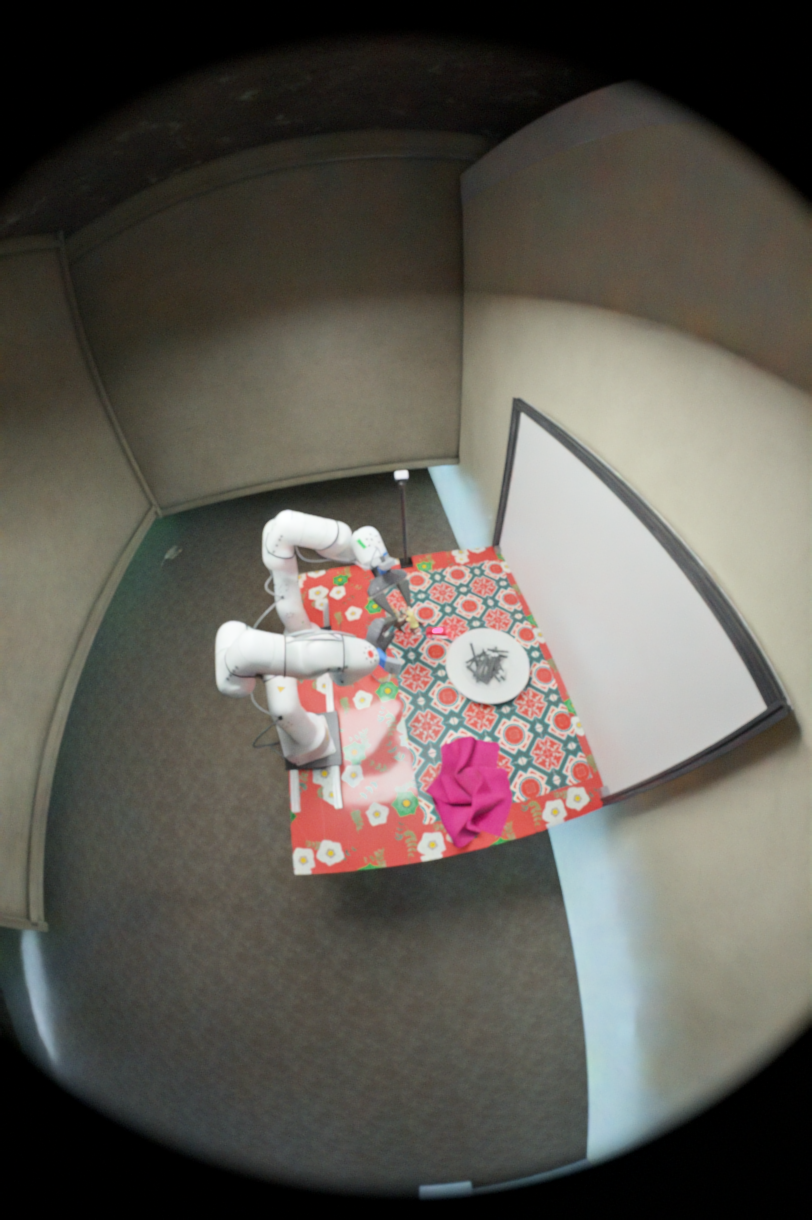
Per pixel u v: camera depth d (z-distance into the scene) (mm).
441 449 2260
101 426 1374
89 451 1307
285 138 485
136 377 1432
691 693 520
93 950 827
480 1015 847
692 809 551
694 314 334
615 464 767
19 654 856
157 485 2067
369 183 836
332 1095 488
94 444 1340
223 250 1006
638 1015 424
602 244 441
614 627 775
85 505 1326
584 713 963
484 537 2074
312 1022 833
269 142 486
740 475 391
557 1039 664
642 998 458
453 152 657
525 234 697
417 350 1698
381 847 809
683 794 593
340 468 2281
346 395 1876
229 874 1339
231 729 1875
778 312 156
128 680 2100
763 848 308
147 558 3018
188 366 1500
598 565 807
